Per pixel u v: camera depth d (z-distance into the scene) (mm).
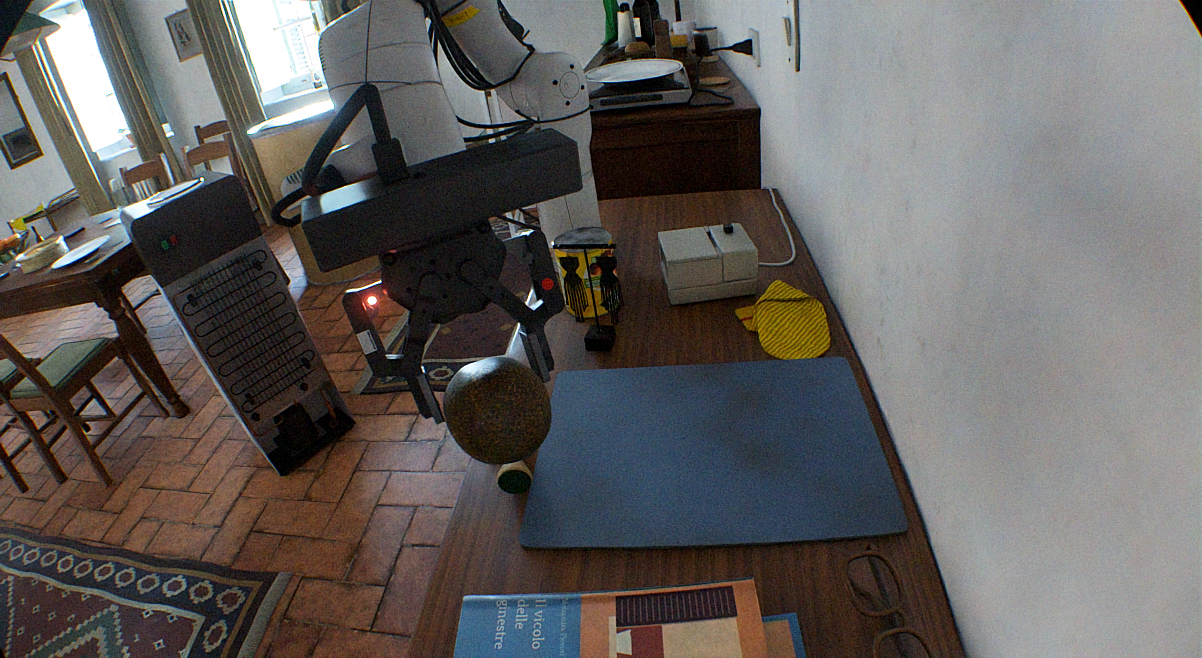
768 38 954
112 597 1322
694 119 1186
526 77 695
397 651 1184
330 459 1757
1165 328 169
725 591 382
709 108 1180
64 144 3409
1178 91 144
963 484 361
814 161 747
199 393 2197
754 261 713
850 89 545
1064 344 241
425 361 2141
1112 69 177
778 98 945
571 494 510
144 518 1602
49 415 2135
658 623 368
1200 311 150
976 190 319
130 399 2244
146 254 1195
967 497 354
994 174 293
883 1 411
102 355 1769
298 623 1257
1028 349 275
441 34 551
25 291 1623
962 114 320
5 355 1376
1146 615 170
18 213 4168
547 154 242
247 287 1442
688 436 551
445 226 240
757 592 408
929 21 338
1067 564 232
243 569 1407
